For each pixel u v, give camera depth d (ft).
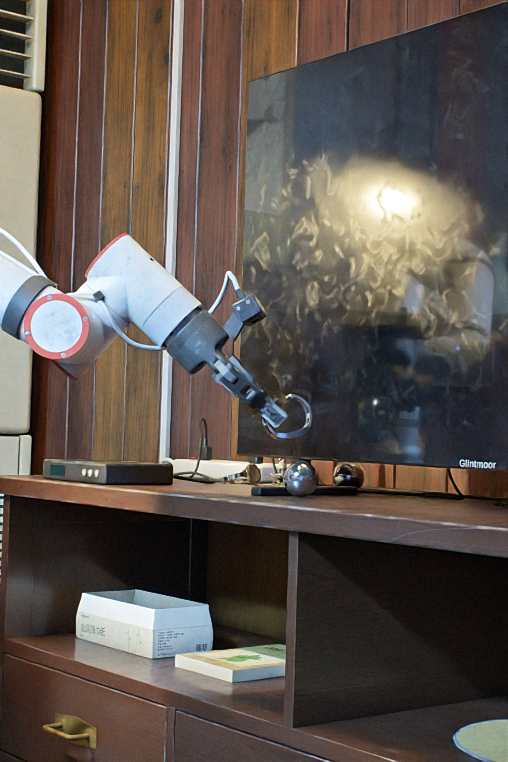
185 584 7.742
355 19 7.212
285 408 5.964
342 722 5.225
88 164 9.422
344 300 5.680
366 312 5.565
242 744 5.332
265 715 5.310
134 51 9.004
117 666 6.283
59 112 9.788
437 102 5.290
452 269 5.182
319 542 5.184
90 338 5.169
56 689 6.532
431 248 5.279
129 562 7.500
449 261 5.197
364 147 5.623
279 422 5.470
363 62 5.653
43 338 5.098
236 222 7.988
